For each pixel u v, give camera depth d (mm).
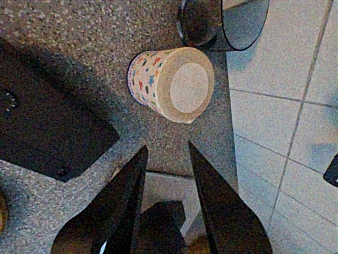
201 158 97
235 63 275
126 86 198
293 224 436
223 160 443
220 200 70
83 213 72
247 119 336
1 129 113
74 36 150
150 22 185
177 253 284
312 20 163
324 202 296
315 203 317
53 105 126
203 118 315
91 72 170
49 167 142
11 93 109
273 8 184
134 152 247
